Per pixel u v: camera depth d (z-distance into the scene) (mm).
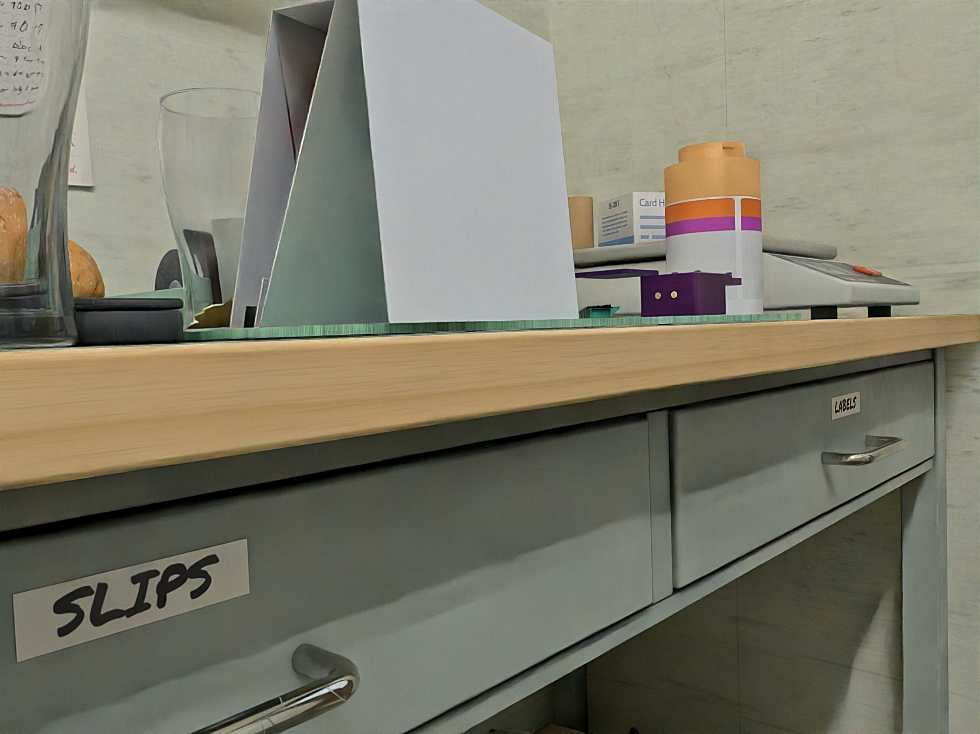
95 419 204
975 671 1000
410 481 327
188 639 257
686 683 1256
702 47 1180
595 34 1293
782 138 1113
